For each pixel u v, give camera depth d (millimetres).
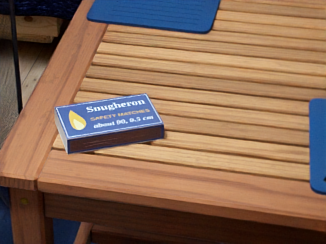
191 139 942
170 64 1077
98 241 1291
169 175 888
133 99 971
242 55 1098
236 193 861
